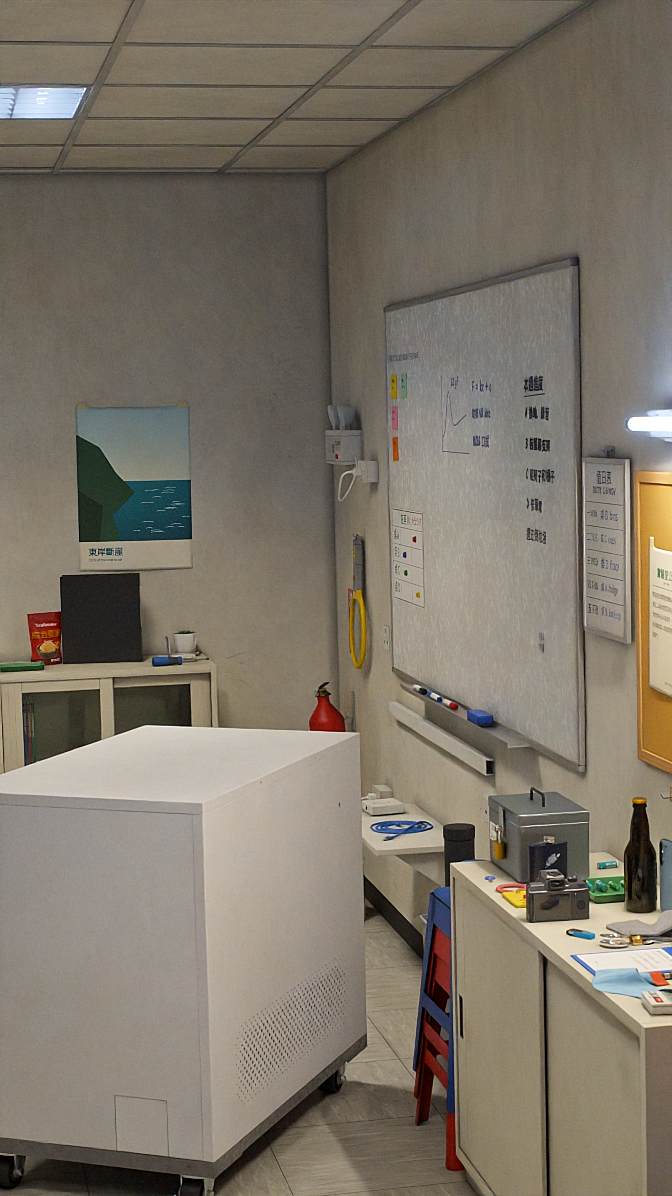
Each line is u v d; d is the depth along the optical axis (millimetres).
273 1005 4729
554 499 4884
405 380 6354
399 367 6433
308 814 4923
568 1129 3844
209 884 4388
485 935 4314
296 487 7617
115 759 4932
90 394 7435
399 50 5042
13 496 7410
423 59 5179
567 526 4792
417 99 5839
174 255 7453
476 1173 4458
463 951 4506
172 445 7508
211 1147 4422
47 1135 4570
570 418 4734
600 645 4627
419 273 6170
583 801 4801
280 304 7547
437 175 5904
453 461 5816
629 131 4293
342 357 7372
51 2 4363
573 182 4676
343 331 7334
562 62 4718
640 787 4402
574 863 4368
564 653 4858
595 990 3570
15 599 7443
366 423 7014
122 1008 4470
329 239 7515
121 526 7490
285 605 7646
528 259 5050
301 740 5150
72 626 7328
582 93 4586
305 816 4905
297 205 7528
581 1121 3762
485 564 5524
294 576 7644
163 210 7431
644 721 4323
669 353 4117
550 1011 3928
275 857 4732
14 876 4536
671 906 4033
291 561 7637
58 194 7351
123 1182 4679
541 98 4889
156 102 5773
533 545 5072
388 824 6179
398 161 6378
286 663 7666
